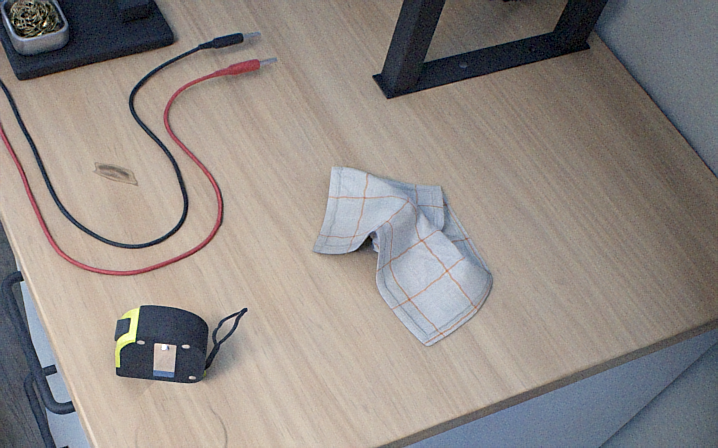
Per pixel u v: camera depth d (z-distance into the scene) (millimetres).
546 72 862
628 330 730
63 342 687
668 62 839
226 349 694
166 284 718
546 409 817
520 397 707
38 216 735
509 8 902
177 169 768
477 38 877
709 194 806
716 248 777
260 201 763
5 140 769
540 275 749
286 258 737
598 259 761
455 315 721
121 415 663
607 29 896
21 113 789
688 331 741
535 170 802
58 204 742
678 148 829
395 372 696
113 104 802
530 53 869
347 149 797
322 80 834
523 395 705
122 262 724
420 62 804
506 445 877
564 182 798
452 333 716
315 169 783
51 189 749
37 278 712
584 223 778
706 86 808
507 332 720
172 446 654
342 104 822
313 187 774
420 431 677
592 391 828
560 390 778
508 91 846
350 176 752
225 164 779
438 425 682
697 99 823
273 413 672
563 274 751
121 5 812
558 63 870
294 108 815
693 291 753
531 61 864
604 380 811
